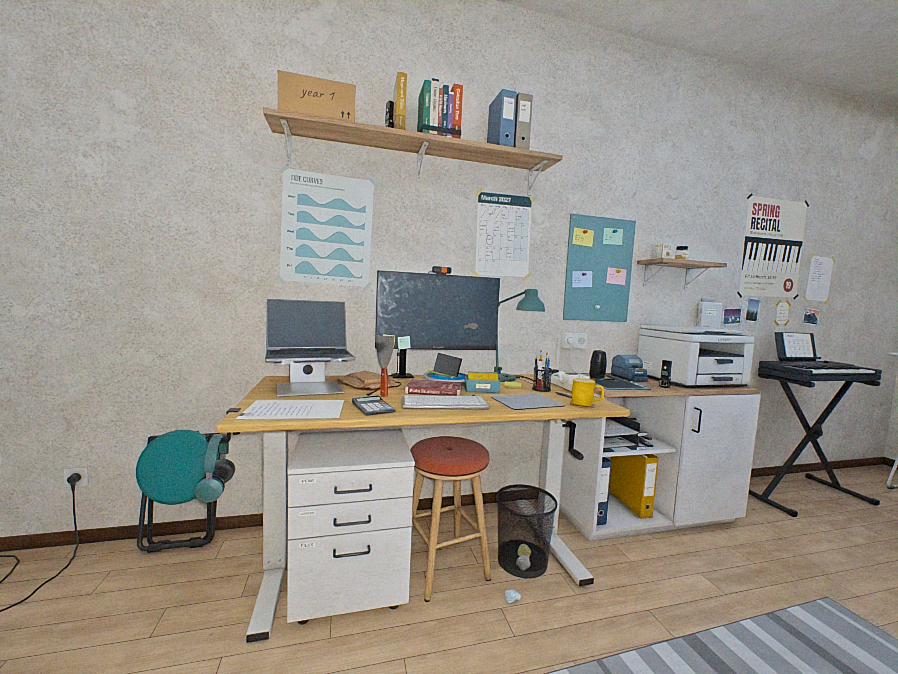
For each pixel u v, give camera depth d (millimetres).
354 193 1851
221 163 1697
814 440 2465
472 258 2036
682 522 1972
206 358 1761
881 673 1256
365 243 1888
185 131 1651
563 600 1509
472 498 2167
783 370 2308
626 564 1736
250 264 1768
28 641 1233
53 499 1665
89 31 1534
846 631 1417
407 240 1939
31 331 1585
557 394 1696
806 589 1632
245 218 1744
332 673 1176
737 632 1390
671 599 1540
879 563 1828
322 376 1701
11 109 1498
